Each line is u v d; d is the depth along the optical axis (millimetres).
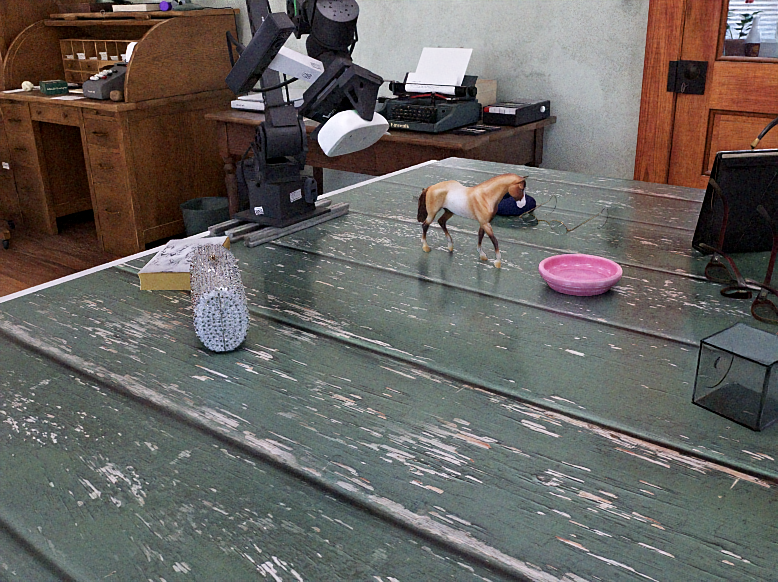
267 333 1030
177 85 3622
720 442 757
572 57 2837
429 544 629
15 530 655
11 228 4293
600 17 2726
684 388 861
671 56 2594
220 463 746
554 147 2995
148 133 3567
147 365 948
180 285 1187
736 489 686
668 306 1083
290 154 1417
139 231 3631
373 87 979
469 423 804
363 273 1239
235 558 618
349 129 953
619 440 766
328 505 681
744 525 639
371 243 1386
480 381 890
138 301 1149
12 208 4626
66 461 754
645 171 2774
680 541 623
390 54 3351
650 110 2695
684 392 853
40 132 3998
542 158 3042
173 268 1198
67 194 4195
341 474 724
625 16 2670
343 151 1005
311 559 616
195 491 704
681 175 2716
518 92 3020
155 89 3532
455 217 1531
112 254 3828
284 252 1350
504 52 3005
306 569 605
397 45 3313
